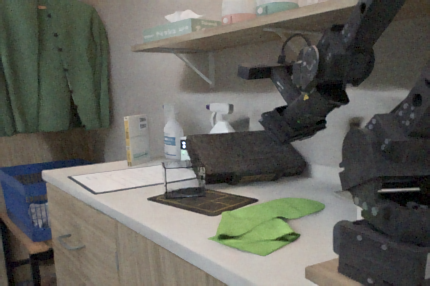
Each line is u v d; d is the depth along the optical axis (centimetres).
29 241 151.3
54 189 107.4
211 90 124.1
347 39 50.1
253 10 87.8
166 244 60.3
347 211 69.7
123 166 116.7
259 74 68.7
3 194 180.2
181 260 58.4
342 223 43.4
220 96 121.0
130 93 168.6
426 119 36.4
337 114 89.3
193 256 54.6
